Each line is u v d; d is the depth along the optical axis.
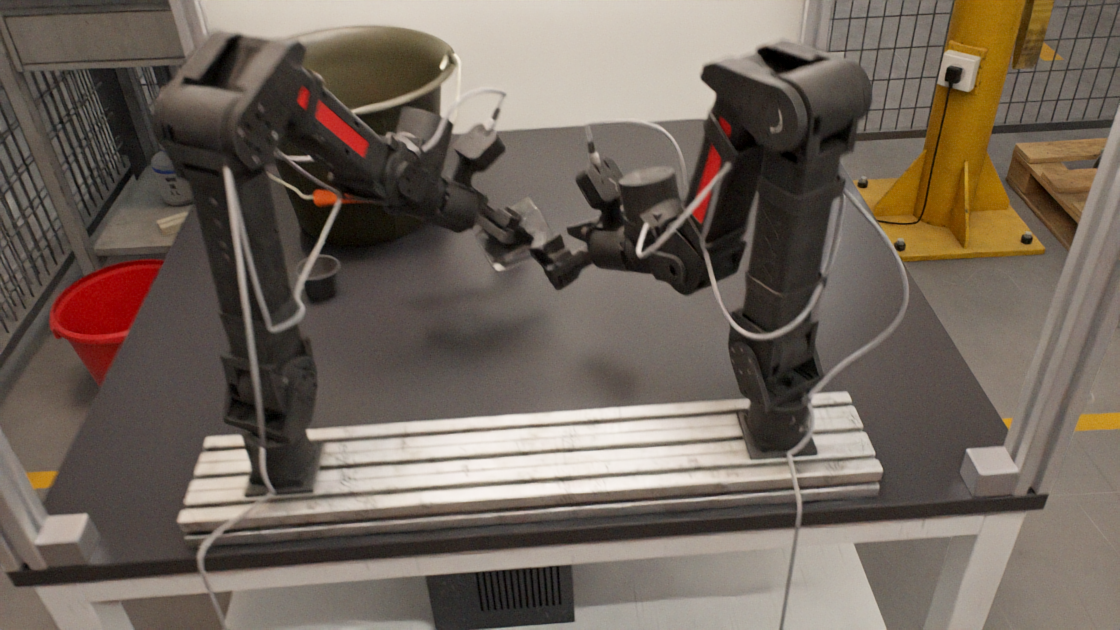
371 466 0.995
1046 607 1.757
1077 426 2.128
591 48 1.614
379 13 1.555
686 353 1.178
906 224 2.749
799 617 1.486
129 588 0.985
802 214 0.817
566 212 1.460
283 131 0.804
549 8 1.568
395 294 1.300
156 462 1.058
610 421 1.035
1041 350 0.900
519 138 1.667
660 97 1.676
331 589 1.558
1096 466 2.031
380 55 1.474
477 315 1.256
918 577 1.818
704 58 1.638
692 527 0.973
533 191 1.515
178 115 0.766
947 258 2.666
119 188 2.925
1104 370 2.275
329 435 1.024
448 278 1.327
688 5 1.581
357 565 0.988
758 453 0.973
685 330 1.215
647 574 1.560
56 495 1.023
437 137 1.051
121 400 1.143
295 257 1.383
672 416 1.037
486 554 0.992
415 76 1.463
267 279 0.850
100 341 2.057
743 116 0.795
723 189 0.882
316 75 0.854
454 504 0.946
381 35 1.464
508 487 0.955
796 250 0.841
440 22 1.570
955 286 2.567
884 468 1.013
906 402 1.094
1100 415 2.154
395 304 1.282
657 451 0.989
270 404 0.908
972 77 2.459
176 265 1.377
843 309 1.239
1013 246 2.676
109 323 2.315
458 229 1.145
